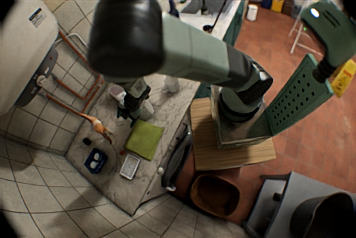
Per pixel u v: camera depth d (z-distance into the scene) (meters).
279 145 1.356
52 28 0.260
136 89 0.364
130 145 0.703
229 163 0.659
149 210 0.746
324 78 0.180
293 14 2.045
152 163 0.660
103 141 0.760
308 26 0.119
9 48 0.147
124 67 0.158
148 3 0.134
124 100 0.510
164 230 0.584
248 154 0.656
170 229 0.620
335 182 0.985
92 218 0.403
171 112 0.750
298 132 1.353
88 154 0.746
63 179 0.523
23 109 0.458
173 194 1.381
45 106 0.577
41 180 0.388
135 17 0.125
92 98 0.864
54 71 0.564
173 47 0.166
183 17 1.110
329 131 1.241
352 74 0.979
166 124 0.728
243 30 2.157
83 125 0.839
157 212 0.770
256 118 0.484
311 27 0.115
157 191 0.928
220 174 1.376
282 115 0.376
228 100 0.471
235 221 1.155
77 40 0.612
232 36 1.541
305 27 0.129
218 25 0.982
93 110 0.870
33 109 0.513
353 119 1.159
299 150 1.276
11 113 0.395
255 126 0.474
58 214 0.301
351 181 0.875
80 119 0.826
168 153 0.821
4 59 0.144
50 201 0.328
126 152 0.708
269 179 1.079
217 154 0.688
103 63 0.142
